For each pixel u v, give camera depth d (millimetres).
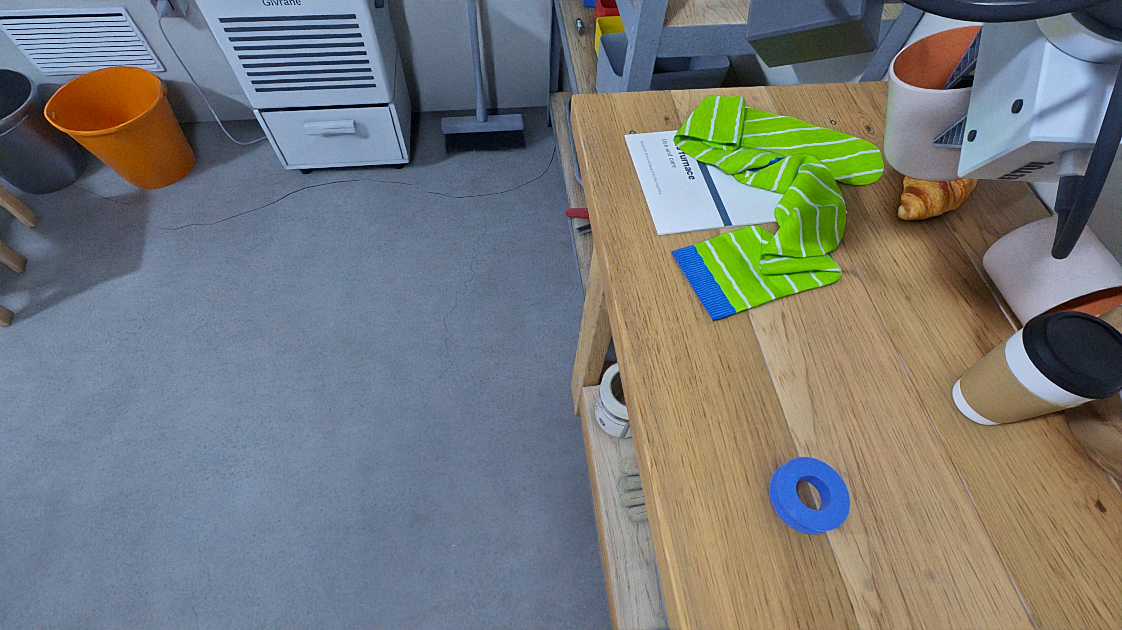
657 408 442
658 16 680
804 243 516
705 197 563
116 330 1410
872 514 404
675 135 595
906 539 396
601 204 557
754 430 435
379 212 1653
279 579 1123
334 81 1426
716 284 505
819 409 447
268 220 1621
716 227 543
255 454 1256
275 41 1315
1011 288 477
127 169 1572
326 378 1361
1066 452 435
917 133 371
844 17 202
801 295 506
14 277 1483
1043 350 364
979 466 426
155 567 1126
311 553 1151
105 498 1193
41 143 1532
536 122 1896
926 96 348
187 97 1748
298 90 1436
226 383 1344
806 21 211
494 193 1712
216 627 1074
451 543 1171
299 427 1293
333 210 1651
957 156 368
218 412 1305
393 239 1601
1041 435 442
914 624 367
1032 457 432
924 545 394
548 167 1781
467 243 1603
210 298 1471
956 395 448
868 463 424
